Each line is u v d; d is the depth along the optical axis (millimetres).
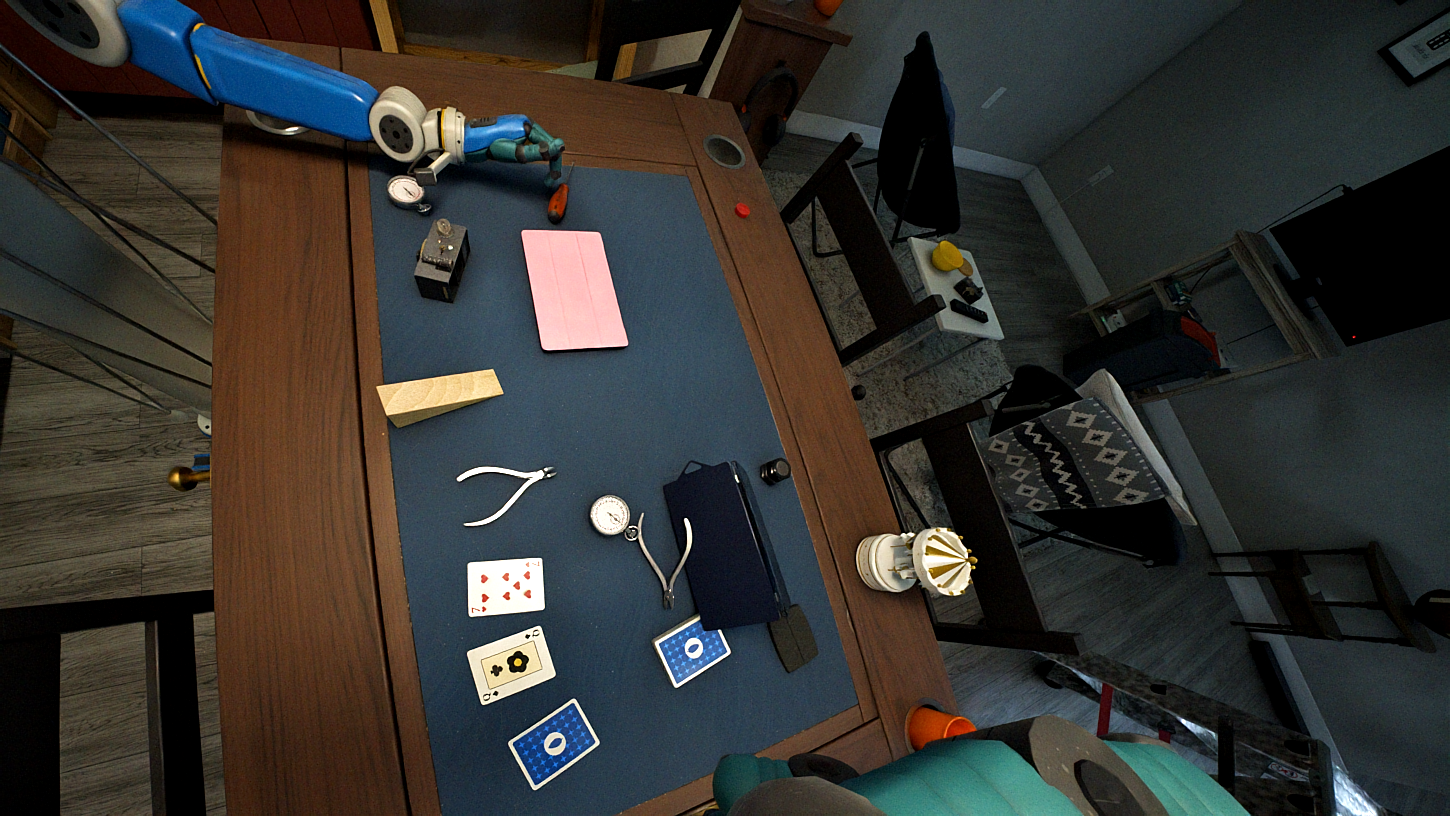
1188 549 2150
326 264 464
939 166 1319
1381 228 1479
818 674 495
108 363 533
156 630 391
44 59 976
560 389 502
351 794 343
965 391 1890
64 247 421
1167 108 2093
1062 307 2451
